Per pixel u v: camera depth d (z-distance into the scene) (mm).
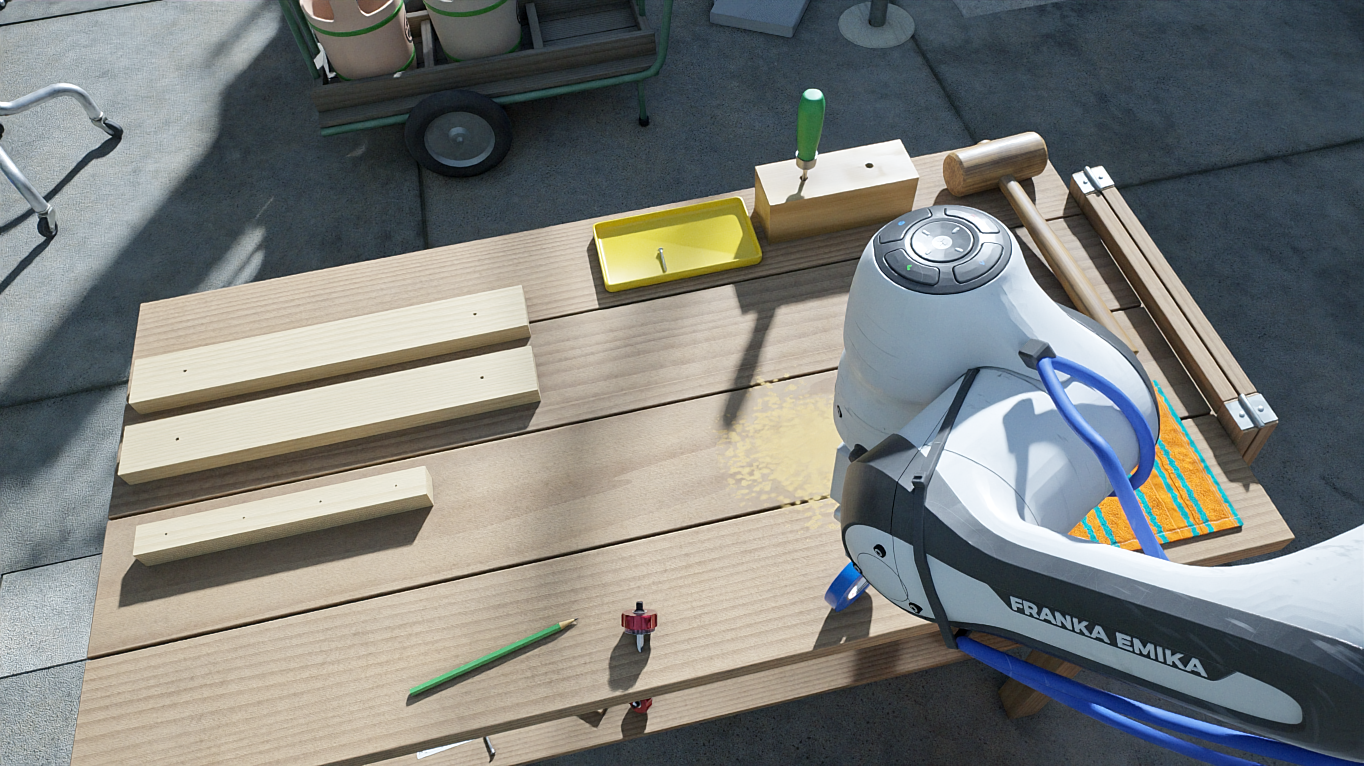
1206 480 958
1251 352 1960
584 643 894
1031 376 462
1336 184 2223
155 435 1025
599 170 2367
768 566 931
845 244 1171
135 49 2752
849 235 1179
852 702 1590
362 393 1045
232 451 1009
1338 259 2092
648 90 2537
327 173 2407
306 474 1016
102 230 2325
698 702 1347
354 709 869
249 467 1024
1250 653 327
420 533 969
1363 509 1747
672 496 980
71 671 1683
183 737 861
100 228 2329
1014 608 404
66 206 2381
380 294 1159
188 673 895
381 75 2211
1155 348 1059
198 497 1005
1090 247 1150
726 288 1139
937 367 495
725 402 1044
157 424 1033
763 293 1132
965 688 1594
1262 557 1703
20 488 1908
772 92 2509
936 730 1557
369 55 2167
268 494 1004
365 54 2162
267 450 1021
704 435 1021
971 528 416
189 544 945
